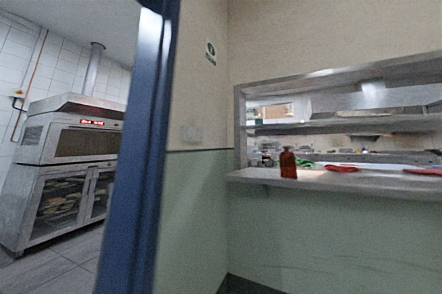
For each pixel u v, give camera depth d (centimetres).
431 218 68.8
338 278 76.4
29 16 174.5
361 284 72.9
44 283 99.6
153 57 65.2
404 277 68.2
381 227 74.4
